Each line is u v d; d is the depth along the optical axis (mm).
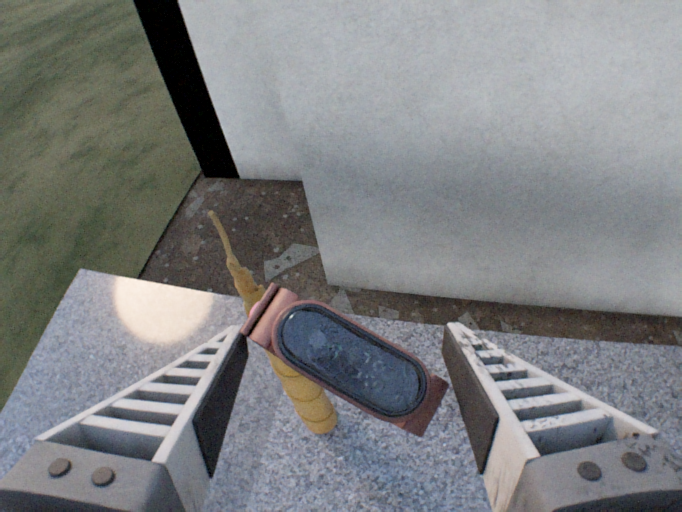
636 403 297
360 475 306
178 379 96
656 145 688
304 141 937
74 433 71
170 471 64
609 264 1012
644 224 863
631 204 830
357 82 783
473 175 903
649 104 627
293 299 118
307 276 1465
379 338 109
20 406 372
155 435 71
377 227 1123
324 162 976
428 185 960
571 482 54
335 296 1395
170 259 1607
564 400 78
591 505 51
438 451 310
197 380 96
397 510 283
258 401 360
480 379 91
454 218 1028
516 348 358
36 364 408
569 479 55
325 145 933
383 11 649
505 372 93
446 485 290
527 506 58
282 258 1533
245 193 1801
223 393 99
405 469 305
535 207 929
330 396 355
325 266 1330
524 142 795
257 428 343
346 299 1382
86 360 406
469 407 95
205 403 85
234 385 110
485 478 81
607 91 641
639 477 52
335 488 302
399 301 1350
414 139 864
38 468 57
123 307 448
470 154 859
